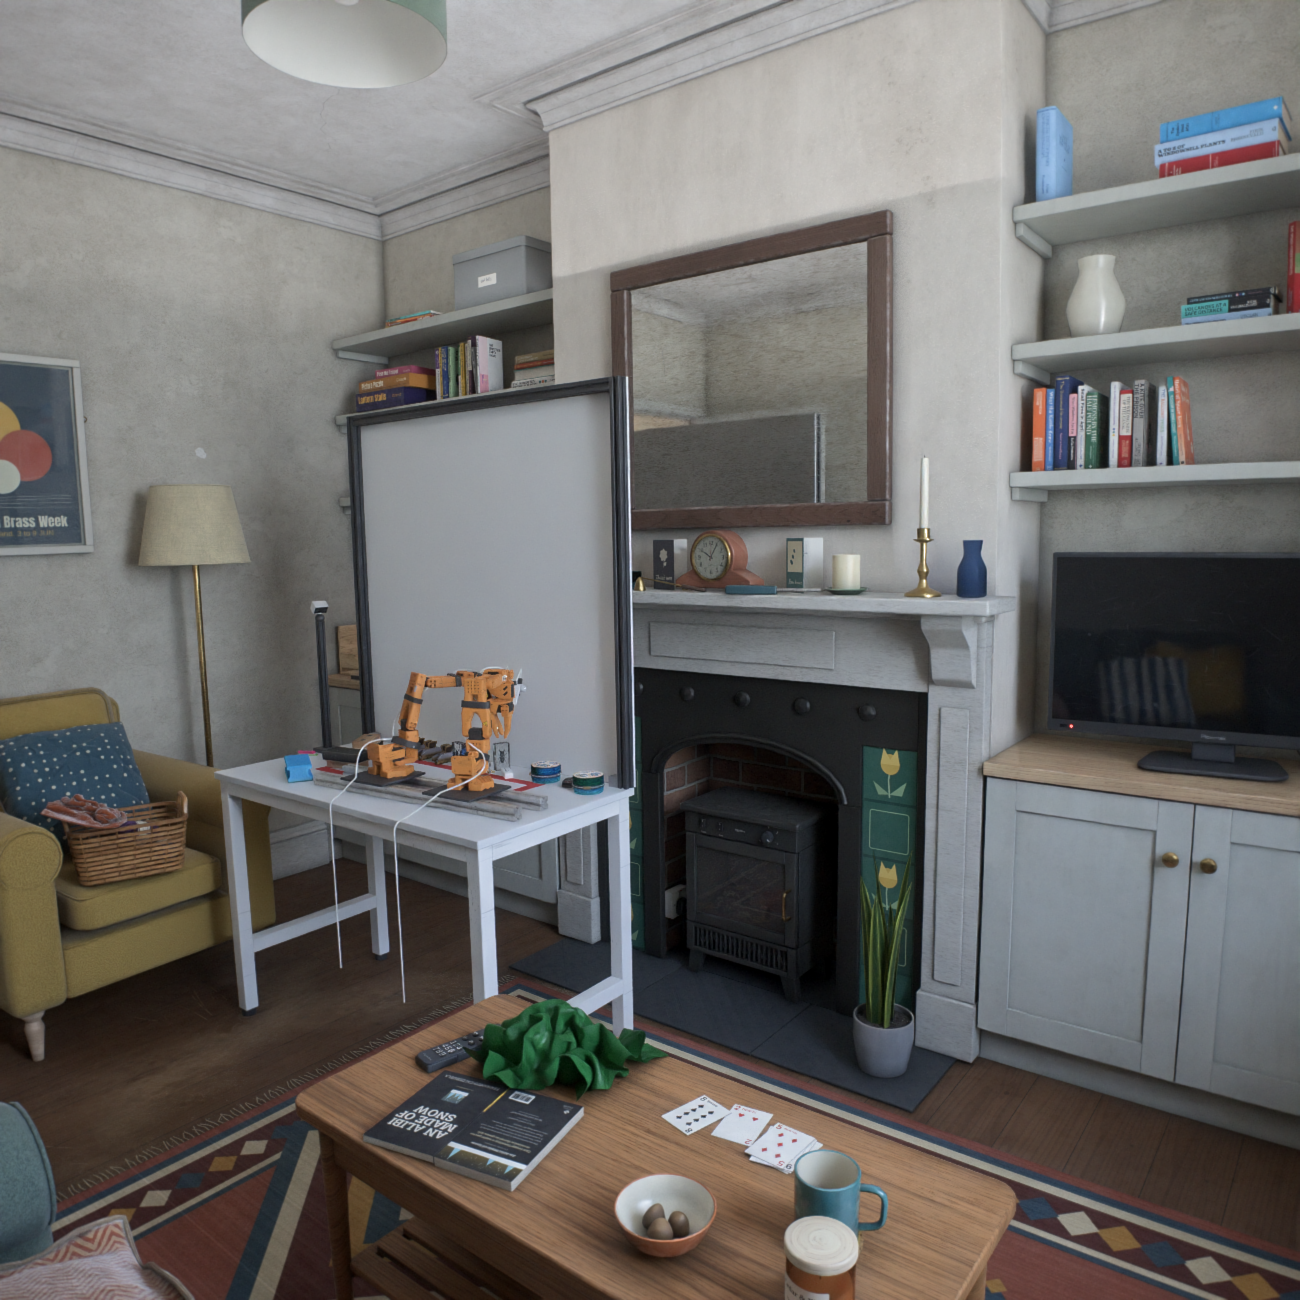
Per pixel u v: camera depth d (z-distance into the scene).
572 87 2.825
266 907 2.913
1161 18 2.217
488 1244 1.288
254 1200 1.908
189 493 3.137
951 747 2.331
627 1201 1.209
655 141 2.726
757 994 2.776
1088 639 2.248
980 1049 2.418
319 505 3.883
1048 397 2.280
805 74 2.424
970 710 2.300
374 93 2.876
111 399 3.217
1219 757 2.155
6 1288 0.935
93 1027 2.622
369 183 3.625
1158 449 2.146
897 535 2.413
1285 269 2.129
